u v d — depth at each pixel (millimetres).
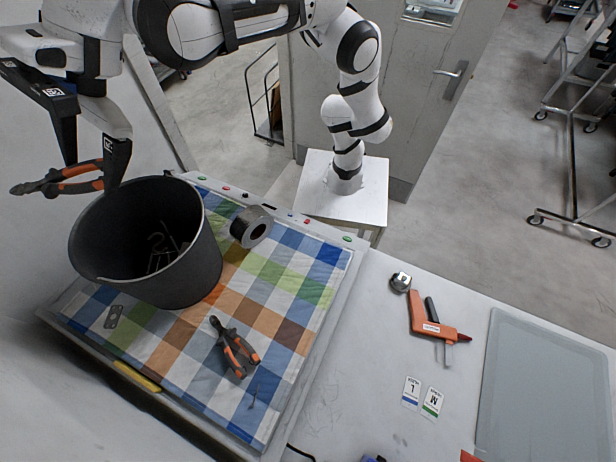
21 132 673
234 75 3234
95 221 673
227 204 990
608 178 2368
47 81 364
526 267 1919
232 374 699
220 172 2400
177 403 677
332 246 899
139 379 677
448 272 1898
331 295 811
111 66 394
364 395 786
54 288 896
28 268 803
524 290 1829
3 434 347
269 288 822
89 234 658
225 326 763
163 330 757
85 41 352
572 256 1965
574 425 749
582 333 1683
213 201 998
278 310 787
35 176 733
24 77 356
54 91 353
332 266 861
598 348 854
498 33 3816
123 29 392
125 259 777
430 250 1990
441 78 1405
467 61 1301
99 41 365
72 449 396
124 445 487
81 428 461
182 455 581
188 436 707
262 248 895
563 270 1907
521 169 2424
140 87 901
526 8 4268
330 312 797
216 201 998
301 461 708
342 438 734
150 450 523
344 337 871
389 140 1826
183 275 637
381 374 815
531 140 2628
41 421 417
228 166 2439
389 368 824
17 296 805
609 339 1665
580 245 2013
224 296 809
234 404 665
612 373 817
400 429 744
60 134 478
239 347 734
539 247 2004
